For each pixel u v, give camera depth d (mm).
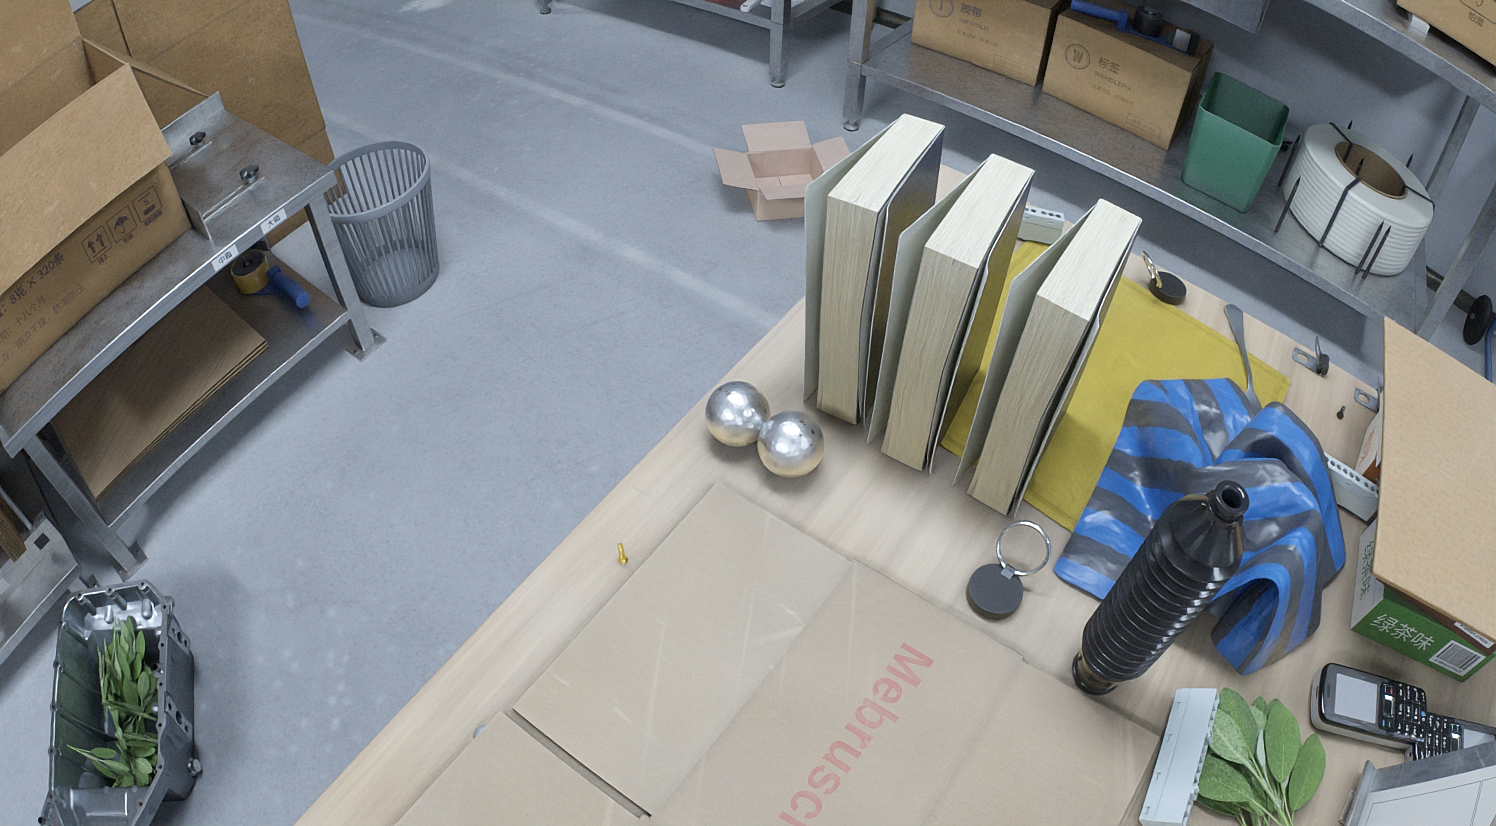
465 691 473
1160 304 698
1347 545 544
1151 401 584
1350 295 1540
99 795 907
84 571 1252
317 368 1587
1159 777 433
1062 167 2082
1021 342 460
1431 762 376
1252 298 1805
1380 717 438
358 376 1576
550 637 498
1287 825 386
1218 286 1823
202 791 1036
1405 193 1531
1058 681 479
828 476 579
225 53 1490
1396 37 1121
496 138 2093
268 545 1328
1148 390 596
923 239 486
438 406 1534
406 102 2231
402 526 1370
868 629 501
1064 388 518
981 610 510
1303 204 1649
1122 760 445
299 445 1466
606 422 1522
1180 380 625
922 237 483
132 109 983
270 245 1820
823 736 458
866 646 494
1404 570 420
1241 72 1973
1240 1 1319
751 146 1921
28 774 978
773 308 1711
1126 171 1744
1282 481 481
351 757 1110
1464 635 435
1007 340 485
